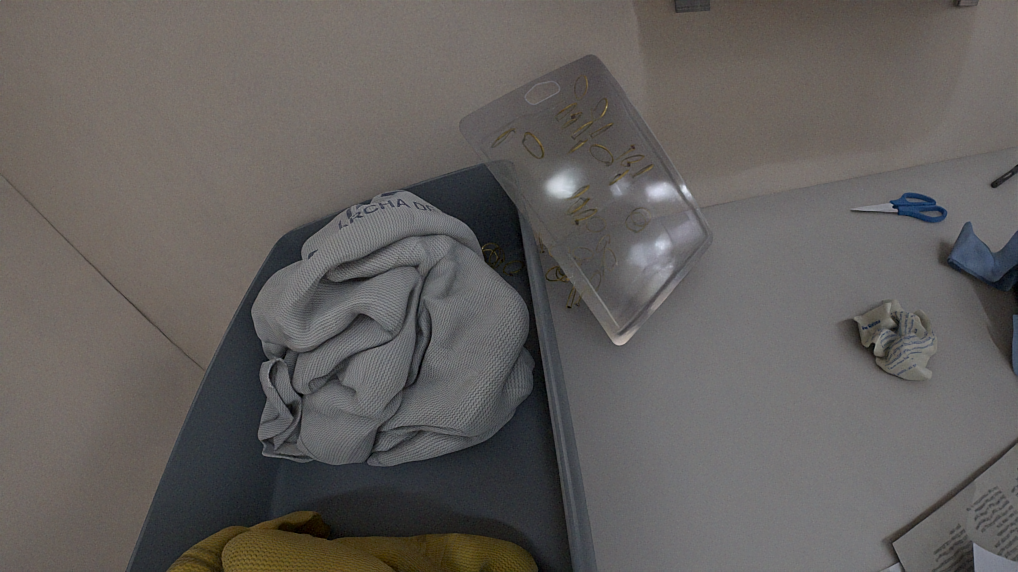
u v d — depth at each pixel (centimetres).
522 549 17.1
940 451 14.2
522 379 23.0
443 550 16.5
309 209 34.6
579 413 25.5
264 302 22.0
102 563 25.6
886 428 16.8
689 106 29.9
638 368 26.7
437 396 22.6
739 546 16.0
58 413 26.5
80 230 30.7
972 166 29.7
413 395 23.4
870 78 26.0
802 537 14.9
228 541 11.3
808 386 21.1
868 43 23.5
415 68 26.6
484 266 26.0
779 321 25.4
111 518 28.8
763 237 32.1
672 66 27.3
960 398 15.5
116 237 32.5
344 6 22.0
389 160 32.2
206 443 20.1
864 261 26.2
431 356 23.8
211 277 39.1
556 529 19.7
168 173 28.7
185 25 19.9
